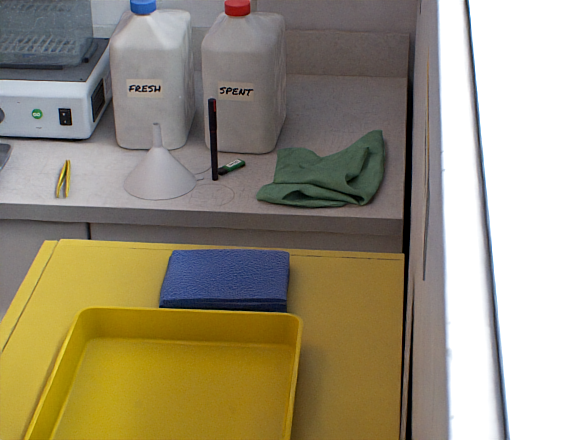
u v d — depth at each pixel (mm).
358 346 1301
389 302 1375
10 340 1314
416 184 1552
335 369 1266
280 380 1247
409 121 2517
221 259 1405
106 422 1190
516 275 292
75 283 1413
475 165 351
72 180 2069
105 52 2303
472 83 403
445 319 285
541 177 335
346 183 1973
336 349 1297
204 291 1352
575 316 277
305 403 1217
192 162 2125
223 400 1219
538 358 263
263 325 1289
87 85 2169
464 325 281
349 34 2411
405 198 2606
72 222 2031
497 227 312
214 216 1977
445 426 257
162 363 1273
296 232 2000
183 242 2030
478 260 305
